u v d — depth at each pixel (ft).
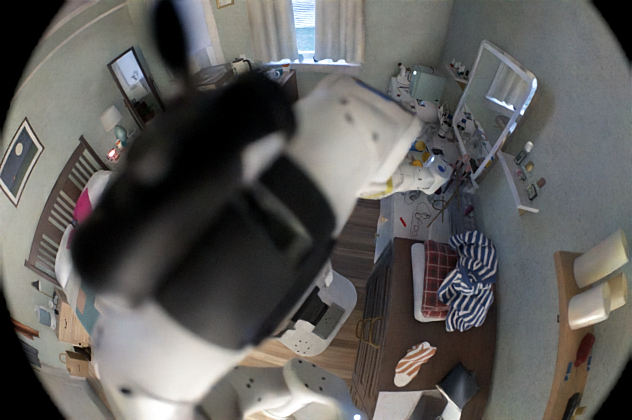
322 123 0.455
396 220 2.980
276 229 0.893
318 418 0.829
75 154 3.161
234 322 0.306
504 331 1.663
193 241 0.292
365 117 0.512
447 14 3.339
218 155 0.206
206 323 0.272
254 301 0.333
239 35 4.895
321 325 3.755
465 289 1.565
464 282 1.559
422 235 2.827
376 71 5.651
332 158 0.444
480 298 1.643
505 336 1.607
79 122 3.021
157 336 0.229
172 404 0.203
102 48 2.535
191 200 0.195
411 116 0.753
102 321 0.205
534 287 1.409
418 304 1.942
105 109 4.130
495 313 1.860
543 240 1.423
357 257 5.220
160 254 0.179
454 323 1.679
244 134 0.223
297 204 0.379
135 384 0.168
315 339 3.174
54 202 2.404
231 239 0.314
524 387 0.885
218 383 0.579
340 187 0.466
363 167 0.521
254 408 0.621
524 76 1.391
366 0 3.656
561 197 1.191
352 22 4.028
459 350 1.700
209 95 0.208
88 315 2.166
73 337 1.927
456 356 1.667
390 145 0.676
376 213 5.872
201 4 3.633
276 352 4.004
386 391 1.549
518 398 0.862
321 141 0.438
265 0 3.695
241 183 0.263
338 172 0.455
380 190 1.601
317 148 0.430
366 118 0.513
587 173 0.796
